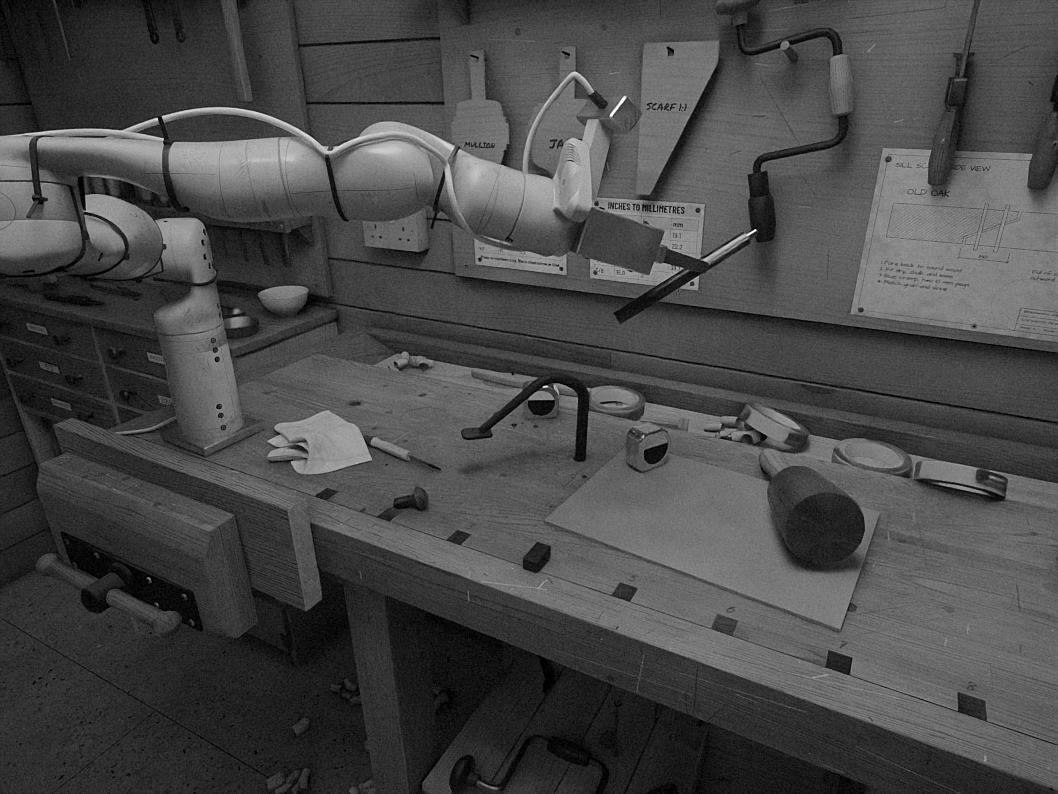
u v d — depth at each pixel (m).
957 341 1.063
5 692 1.726
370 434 1.099
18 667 1.801
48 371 1.850
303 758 1.545
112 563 0.979
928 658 0.656
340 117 1.464
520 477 0.972
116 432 1.101
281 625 1.720
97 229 0.686
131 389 1.686
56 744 1.586
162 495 0.937
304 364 1.388
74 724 1.636
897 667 0.646
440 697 1.660
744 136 1.083
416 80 1.346
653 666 0.686
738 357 1.238
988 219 0.971
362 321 1.650
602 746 1.231
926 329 1.059
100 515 0.954
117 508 0.939
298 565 0.870
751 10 1.016
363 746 1.571
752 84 1.051
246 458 1.031
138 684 1.744
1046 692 0.618
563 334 1.396
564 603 0.731
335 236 1.593
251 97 1.480
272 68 1.478
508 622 0.765
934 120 0.960
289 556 0.870
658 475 0.964
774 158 1.023
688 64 1.053
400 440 1.079
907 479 0.957
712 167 1.122
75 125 1.867
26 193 0.544
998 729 0.583
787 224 1.099
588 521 0.863
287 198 0.592
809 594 0.734
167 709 1.672
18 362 1.892
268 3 1.422
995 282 0.994
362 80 1.405
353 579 0.876
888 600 0.731
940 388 1.098
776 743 0.647
